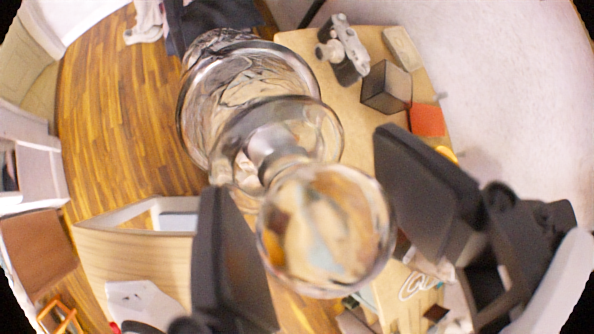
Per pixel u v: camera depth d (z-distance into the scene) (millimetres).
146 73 969
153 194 960
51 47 419
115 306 189
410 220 57
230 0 806
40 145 437
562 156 147
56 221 541
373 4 576
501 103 332
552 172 190
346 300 1131
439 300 651
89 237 243
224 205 52
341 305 1247
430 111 481
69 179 726
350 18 713
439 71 493
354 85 426
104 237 260
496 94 338
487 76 345
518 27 171
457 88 458
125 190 900
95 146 834
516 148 318
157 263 297
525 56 196
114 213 432
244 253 51
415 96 486
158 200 852
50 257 322
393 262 434
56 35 414
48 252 322
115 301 204
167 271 302
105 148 864
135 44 933
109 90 875
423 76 508
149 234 310
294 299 1152
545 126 200
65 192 674
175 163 1014
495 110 359
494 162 406
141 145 953
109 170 868
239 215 64
